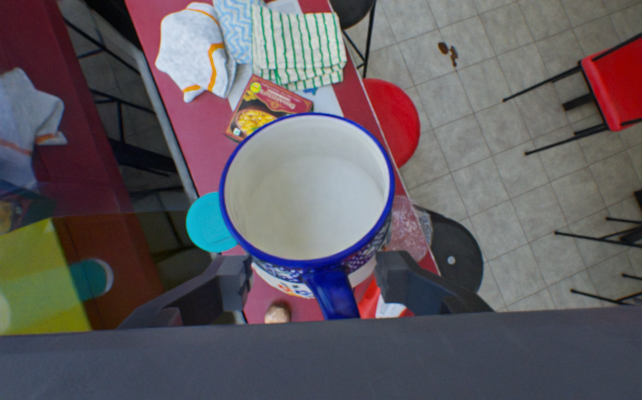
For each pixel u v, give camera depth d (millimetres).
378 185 146
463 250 719
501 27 1497
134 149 563
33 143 347
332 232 174
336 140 137
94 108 490
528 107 1479
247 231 145
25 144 336
